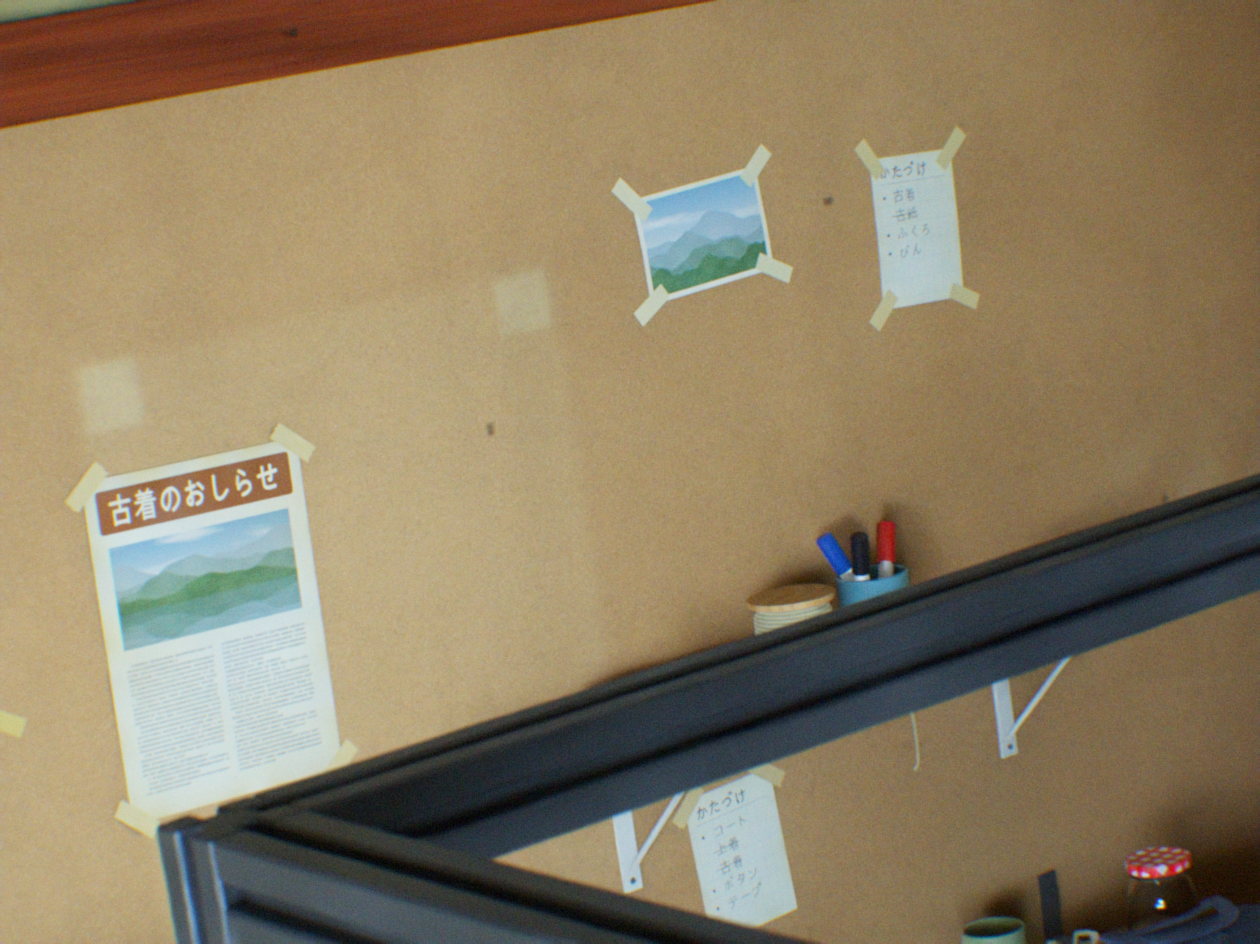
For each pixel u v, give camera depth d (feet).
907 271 10.825
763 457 10.535
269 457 9.504
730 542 10.479
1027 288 11.138
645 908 3.279
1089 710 11.414
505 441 9.972
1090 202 11.282
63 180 9.087
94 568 9.204
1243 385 11.758
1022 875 11.279
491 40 9.861
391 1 9.572
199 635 9.406
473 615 9.941
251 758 9.525
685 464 10.361
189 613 9.383
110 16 9.060
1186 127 11.526
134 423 9.257
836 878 10.807
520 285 9.971
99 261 9.165
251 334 9.454
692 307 10.342
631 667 10.286
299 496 9.568
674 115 10.261
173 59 9.179
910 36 10.785
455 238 9.829
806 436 10.630
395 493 9.761
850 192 10.677
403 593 9.796
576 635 10.160
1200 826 11.762
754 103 10.435
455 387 9.859
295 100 9.492
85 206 9.131
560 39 10.002
